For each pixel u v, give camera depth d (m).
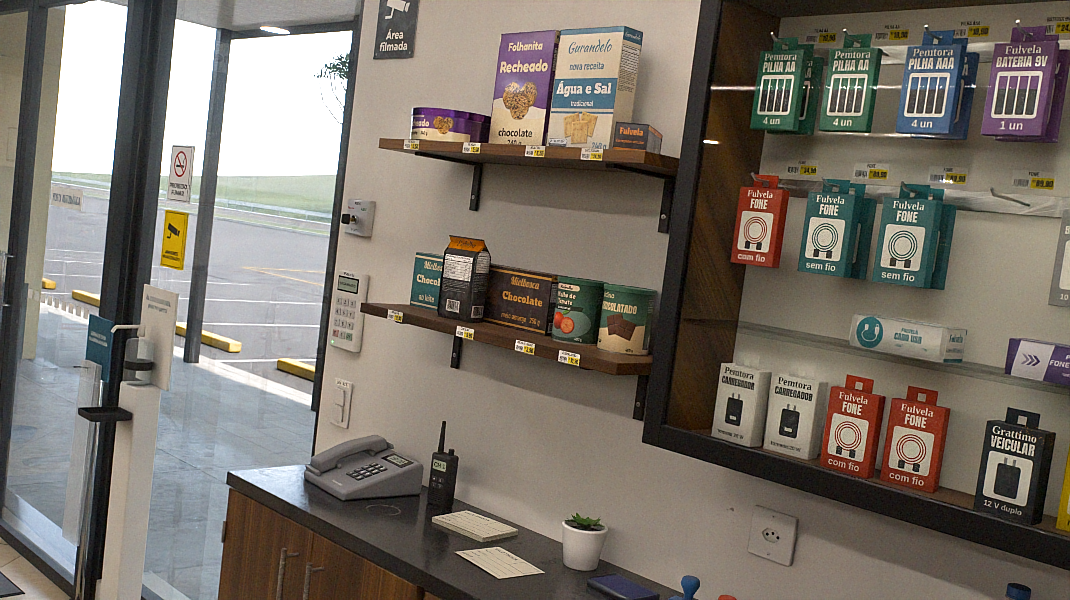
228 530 2.315
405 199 2.507
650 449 1.962
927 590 1.582
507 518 2.225
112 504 3.199
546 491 2.147
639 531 1.974
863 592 1.654
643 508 1.969
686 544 1.897
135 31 3.506
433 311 2.261
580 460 2.084
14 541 4.083
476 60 2.344
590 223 2.087
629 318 1.876
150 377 3.201
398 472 2.282
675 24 1.954
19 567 3.939
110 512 3.207
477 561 1.918
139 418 3.128
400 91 2.535
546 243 2.171
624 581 1.878
